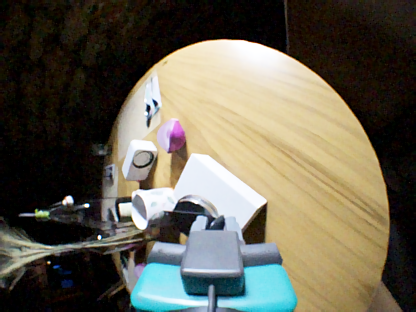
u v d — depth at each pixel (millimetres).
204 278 56
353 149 166
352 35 213
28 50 464
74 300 3474
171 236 359
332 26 241
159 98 465
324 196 183
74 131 1252
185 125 372
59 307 2695
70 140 1267
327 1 198
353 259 137
